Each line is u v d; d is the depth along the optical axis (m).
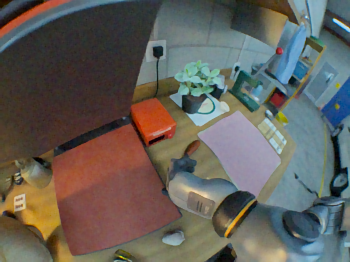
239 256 0.064
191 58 0.486
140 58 0.091
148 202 0.277
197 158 0.386
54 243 0.209
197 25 0.351
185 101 0.444
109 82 0.111
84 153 0.351
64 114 0.126
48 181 0.320
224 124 0.462
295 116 1.827
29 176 0.253
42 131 0.130
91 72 0.080
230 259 0.464
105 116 0.240
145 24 0.053
